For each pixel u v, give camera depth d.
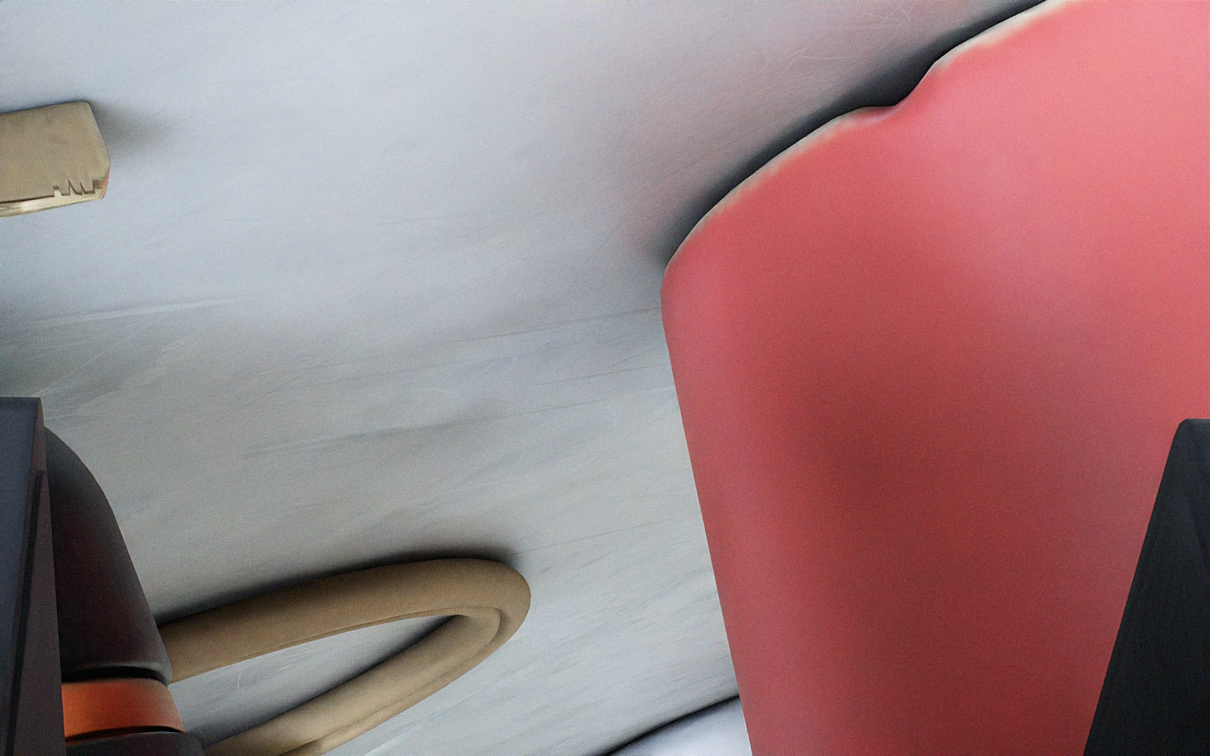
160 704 0.187
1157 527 0.100
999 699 0.217
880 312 0.226
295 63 0.177
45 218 0.185
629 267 0.254
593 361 0.283
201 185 0.191
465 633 0.380
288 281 0.218
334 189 0.202
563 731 0.573
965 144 0.223
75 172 0.166
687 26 0.199
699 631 0.510
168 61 0.168
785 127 0.232
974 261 0.221
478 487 0.318
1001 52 0.223
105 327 0.211
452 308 0.244
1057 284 0.218
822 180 0.230
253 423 0.254
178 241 0.199
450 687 0.454
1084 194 0.219
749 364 0.237
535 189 0.221
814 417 0.230
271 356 0.236
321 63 0.178
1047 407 0.217
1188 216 0.216
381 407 0.266
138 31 0.163
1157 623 0.099
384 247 0.220
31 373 0.215
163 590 0.304
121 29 0.161
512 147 0.209
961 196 0.223
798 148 0.232
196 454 0.256
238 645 0.318
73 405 0.227
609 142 0.217
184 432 0.247
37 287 0.197
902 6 0.214
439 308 0.242
